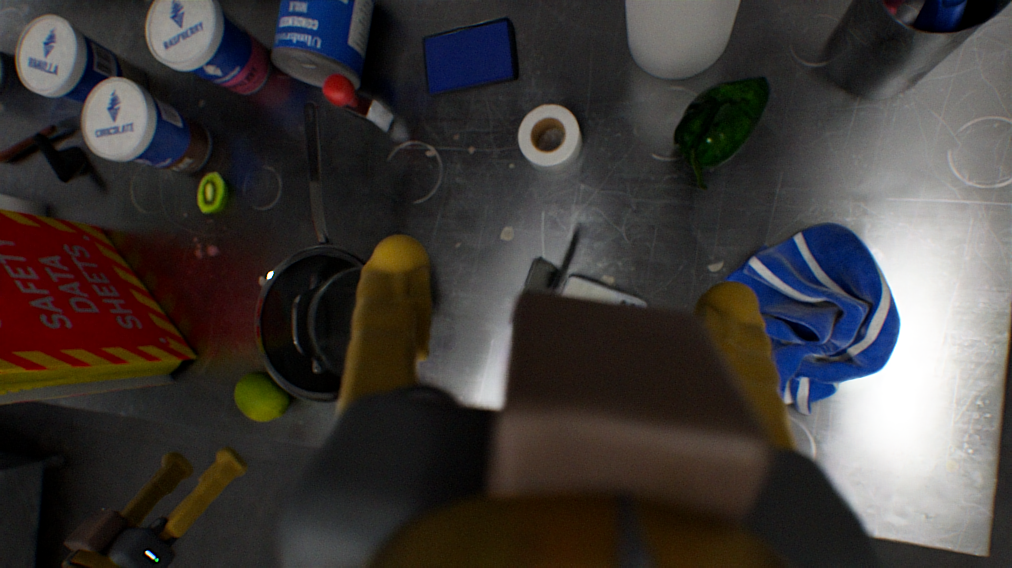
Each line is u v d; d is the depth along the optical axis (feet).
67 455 6.366
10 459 5.803
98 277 2.300
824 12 1.844
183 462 2.012
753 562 0.198
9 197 2.479
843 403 1.815
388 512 0.231
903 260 1.779
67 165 2.612
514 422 0.194
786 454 0.300
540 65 2.073
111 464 6.213
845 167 1.823
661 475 0.199
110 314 2.197
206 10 2.016
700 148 1.758
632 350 0.241
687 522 0.199
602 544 0.183
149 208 2.495
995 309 1.718
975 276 1.731
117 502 6.186
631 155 1.989
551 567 0.176
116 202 2.540
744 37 1.903
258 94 2.366
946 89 1.757
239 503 5.807
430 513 0.233
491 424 0.290
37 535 6.457
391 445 0.266
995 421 1.714
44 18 2.199
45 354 1.836
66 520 6.357
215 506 5.877
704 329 0.272
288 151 2.327
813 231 1.804
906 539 1.767
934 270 1.758
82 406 2.571
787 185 1.864
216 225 2.408
